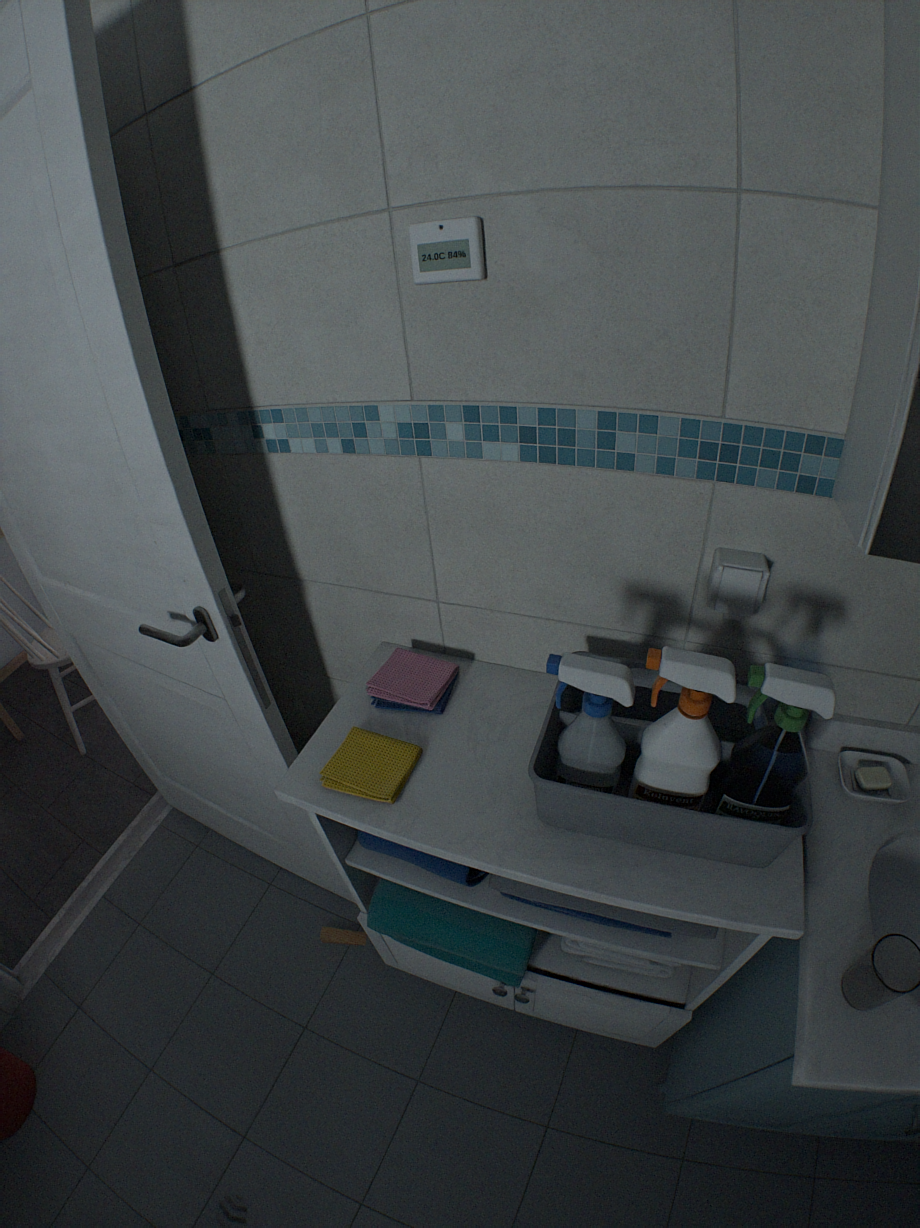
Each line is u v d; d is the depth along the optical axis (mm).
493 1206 759
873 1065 367
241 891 1471
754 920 505
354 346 676
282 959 1292
